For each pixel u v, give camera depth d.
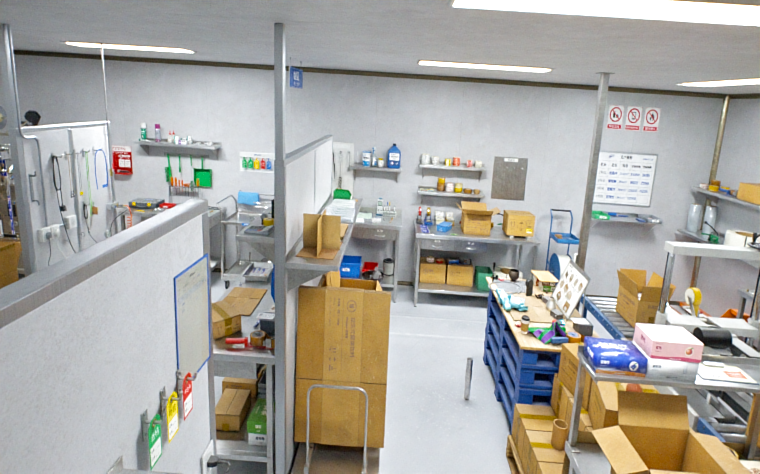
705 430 2.640
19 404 0.740
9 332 0.714
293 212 2.722
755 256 2.931
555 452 2.748
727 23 1.580
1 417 0.707
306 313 2.911
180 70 5.758
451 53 3.161
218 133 5.896
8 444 0.722
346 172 5.928
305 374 2.953
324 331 2.921
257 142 5.901
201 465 1.494
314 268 2.563
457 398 3.866
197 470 1.472
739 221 5.321
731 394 2.940
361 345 2.924
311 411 2.978
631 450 1.885
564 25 1.878
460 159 5.856
